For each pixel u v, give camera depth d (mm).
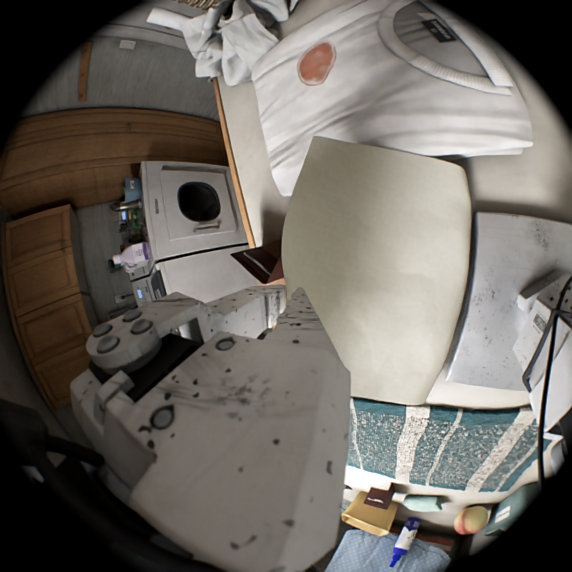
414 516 202
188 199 1452
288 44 94
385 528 168
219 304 70
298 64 105
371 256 118
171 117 1019
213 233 1169
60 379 537
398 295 117
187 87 821
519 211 64
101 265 1085
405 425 186
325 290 120
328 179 116
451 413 136
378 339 125
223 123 242
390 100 82
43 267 524
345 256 119
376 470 246
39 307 490
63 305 653
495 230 80
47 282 553
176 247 1001
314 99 119
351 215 117
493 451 87
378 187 111
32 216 395
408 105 76
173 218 950
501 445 80
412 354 121
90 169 623
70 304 702
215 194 1208
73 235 744
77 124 399
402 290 115
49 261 566
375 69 72
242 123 218
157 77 573
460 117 56
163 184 883
